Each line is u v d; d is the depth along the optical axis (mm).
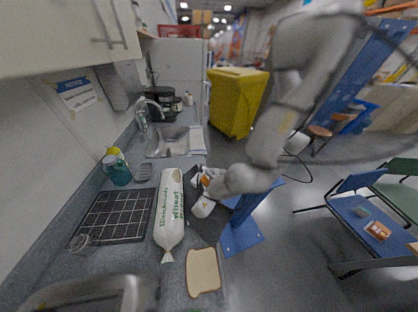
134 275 259
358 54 1662
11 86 321
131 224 474
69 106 478
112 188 600
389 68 8555
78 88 519
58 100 439
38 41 181
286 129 212
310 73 182
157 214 414
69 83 480
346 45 169
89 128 573
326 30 161
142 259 395
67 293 231
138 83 865
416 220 867
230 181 272
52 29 200
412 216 890
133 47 500
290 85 277
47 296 227
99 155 630
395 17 7755
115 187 605
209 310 316
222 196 345
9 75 150
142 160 759
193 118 1254
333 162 200
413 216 890
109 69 608
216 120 2381
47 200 394
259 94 1863
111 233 448
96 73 616
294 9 16222
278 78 263
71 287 237
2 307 276
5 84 311
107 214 501
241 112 1913
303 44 183
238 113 1881
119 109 749
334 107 2201
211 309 318
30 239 347
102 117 661
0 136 299
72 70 496
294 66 218
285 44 201
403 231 811
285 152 520
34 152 366
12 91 323
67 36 226
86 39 268
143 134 881
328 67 172
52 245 388
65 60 221
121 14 414
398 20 1453
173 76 1496
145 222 481
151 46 1289
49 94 411
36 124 373
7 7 149
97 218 488
